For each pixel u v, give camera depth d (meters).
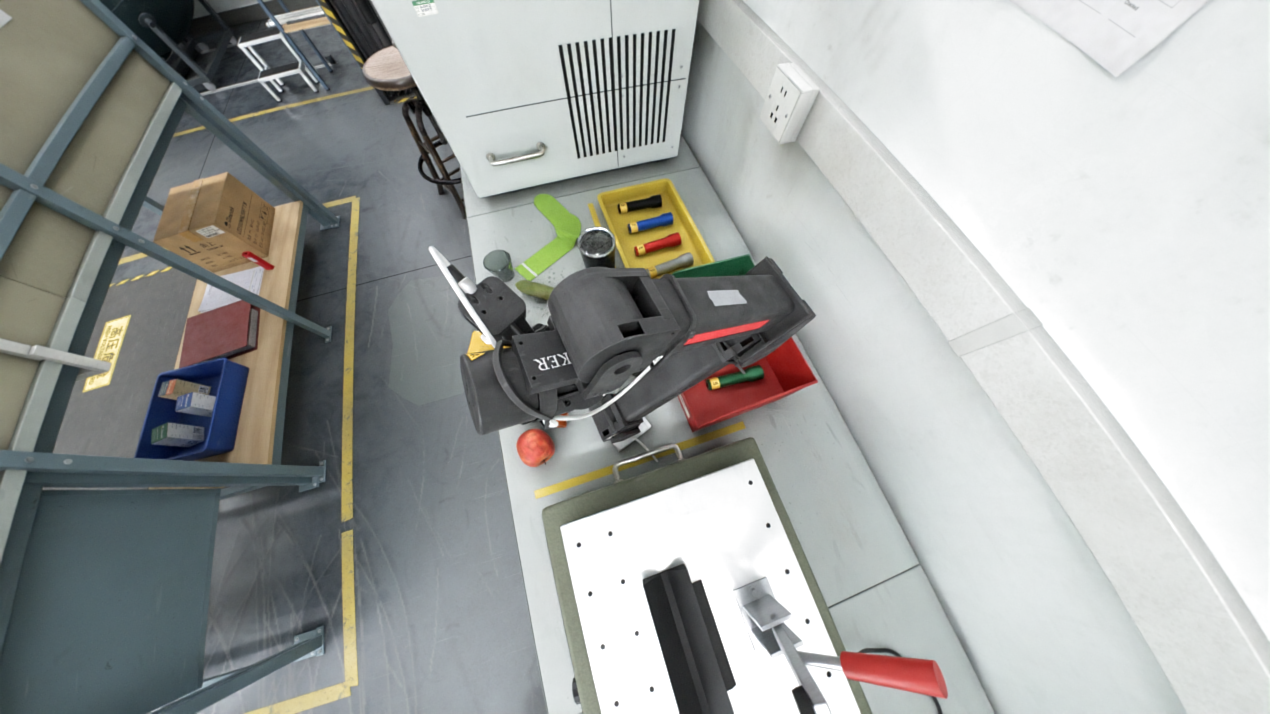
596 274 0.196
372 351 1.538
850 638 0.504
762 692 0.344
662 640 0.344
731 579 0.386
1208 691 0.238
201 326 1.309
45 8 0.756
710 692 0.336
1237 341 0.205
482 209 0.840
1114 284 0.262
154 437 1.055
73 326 0.722
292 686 1.050
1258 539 0.212
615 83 0.672
